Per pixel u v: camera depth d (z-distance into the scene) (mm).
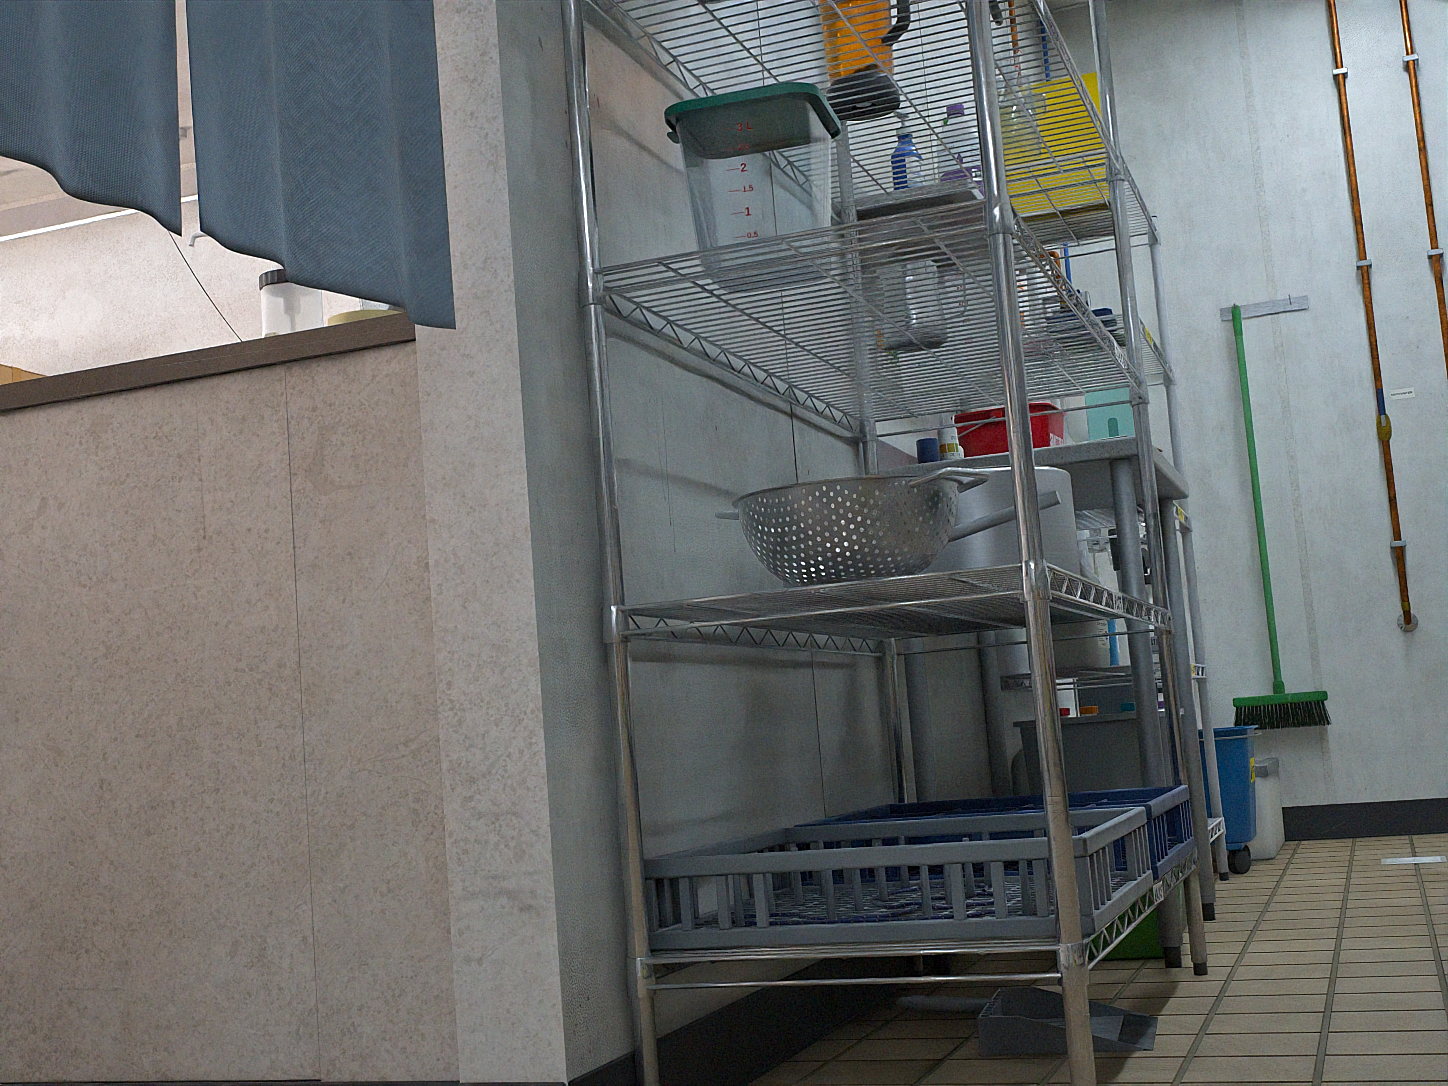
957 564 2602
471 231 1864
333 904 1888
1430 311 5260
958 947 1793
